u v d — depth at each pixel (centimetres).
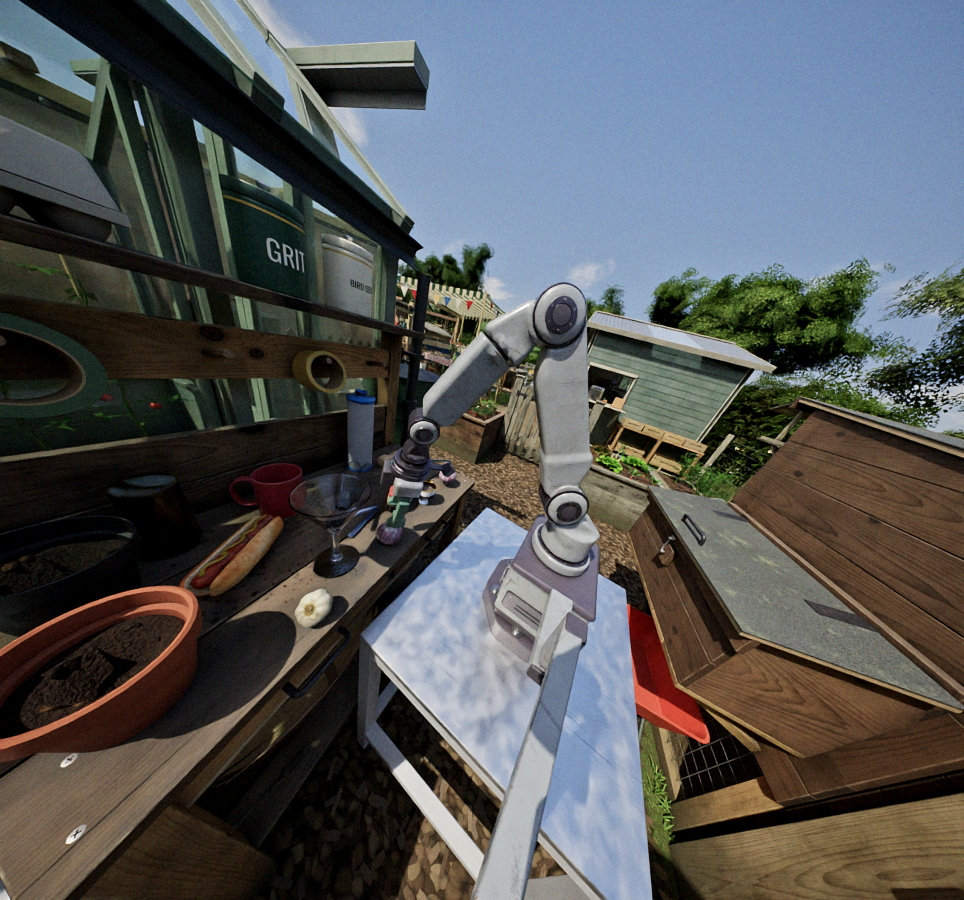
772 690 53.0
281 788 51.1
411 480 37.7
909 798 43.3
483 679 42.4
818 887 47.1
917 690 41.1
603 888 28.0
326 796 65.7
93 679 22.2
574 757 36.9
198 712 25.1
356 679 69.3
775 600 56.4
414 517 59.5
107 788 20.4
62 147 21.0
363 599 40.6
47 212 21.9
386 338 71.9
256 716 31.6
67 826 18.7
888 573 55.0
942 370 450.8
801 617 52.7
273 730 54.7
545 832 30.2
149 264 25.8
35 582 26.6
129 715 20.8
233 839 35.8
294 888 54.6
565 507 37.7
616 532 228.1
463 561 64.1
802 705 51.6
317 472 64.6
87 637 22.7
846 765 49.9
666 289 1547.8
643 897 28.1
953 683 41.9
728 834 62.4
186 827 26.2
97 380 27.2
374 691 55.2
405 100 60.9
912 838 40.7
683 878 67.5
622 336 390.0
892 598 53.1
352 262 47.3
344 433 69.4
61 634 21.6
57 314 26.5
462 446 272.9
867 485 64.7
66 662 20.9
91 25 23.9
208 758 23.5
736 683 55.7
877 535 59.1
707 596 62.4
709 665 56.8
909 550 53.5
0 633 26.1
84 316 27.9
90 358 26.5
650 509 111.2
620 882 28.6
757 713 56.3
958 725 41.0
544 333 27.0
